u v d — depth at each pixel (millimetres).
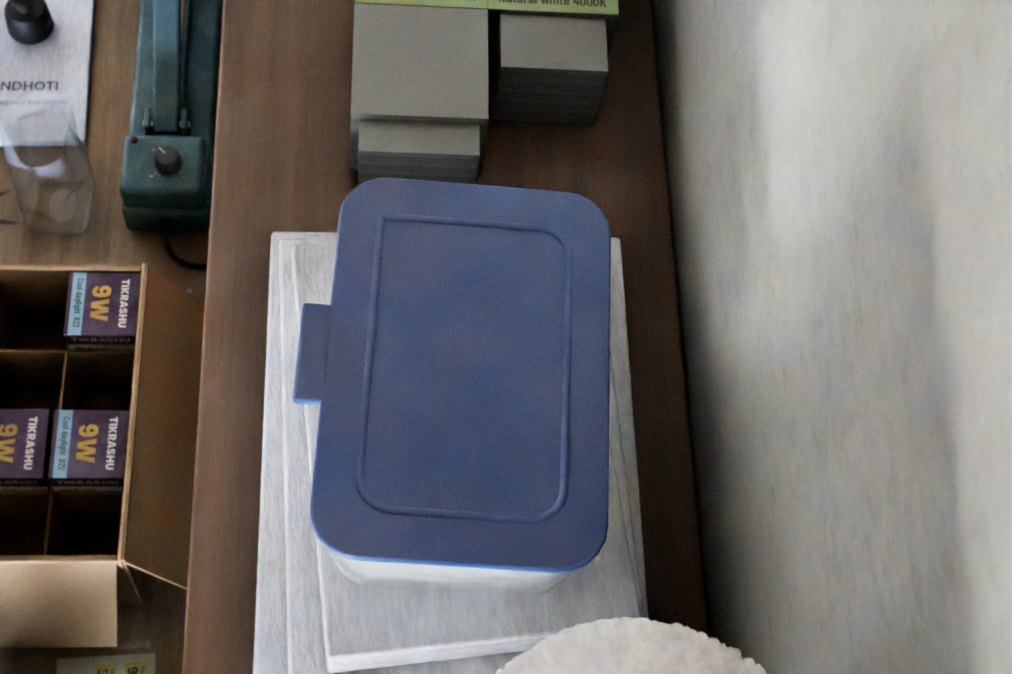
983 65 373
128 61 1645
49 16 1624
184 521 1367
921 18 415
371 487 532
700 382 679
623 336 684
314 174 732
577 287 575
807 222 519
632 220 737
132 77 1637
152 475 1337
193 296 1529
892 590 433
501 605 579
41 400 1458
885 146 442
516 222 585
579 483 540
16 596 1292
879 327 446
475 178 712
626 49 782
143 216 1521
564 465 542
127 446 1317
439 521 529
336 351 554
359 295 565
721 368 640
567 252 581
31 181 1570
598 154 752
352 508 528
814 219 511
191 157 1505
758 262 582
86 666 1359
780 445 549
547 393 555
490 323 565
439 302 567
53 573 1281
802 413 522
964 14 385
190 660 625
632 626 391
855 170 469
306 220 720
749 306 595
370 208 582
